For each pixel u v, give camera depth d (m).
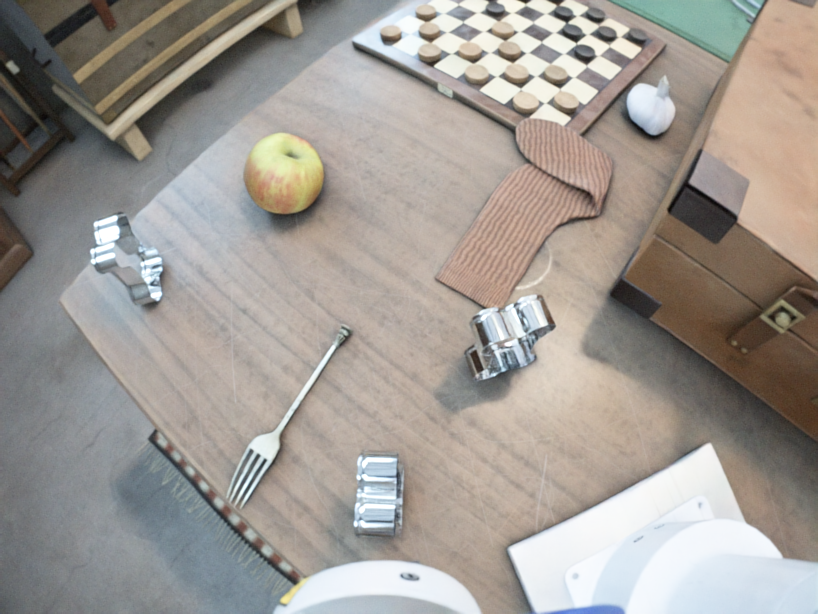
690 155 0.365
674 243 0.312
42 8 0.955
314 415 0.387
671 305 0.364
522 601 0.321
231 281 0.440
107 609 0.978
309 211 0.465
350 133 0.502
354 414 0.386
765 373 0.335
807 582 0.151
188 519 1.068
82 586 1.000
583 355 0.393
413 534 0.347
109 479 1.112
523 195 0.454
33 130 1.609
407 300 0.422
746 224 0.254
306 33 1.746
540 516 0.346
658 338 0.394
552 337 0.401
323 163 0.488
